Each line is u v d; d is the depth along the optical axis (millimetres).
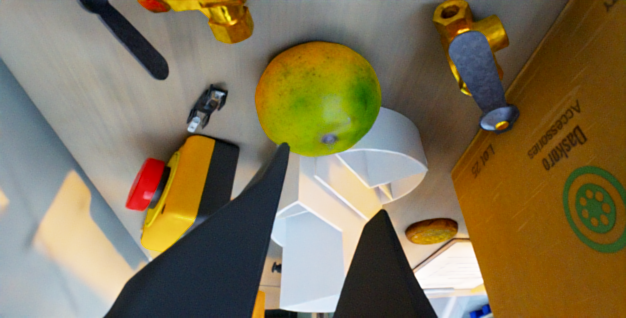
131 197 248
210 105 257
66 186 304
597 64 198
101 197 365
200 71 236
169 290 54
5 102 232
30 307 270
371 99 204
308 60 190
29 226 262
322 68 188
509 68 266
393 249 120
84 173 330
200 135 284
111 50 216
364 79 201
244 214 79
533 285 242
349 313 118
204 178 263
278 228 292
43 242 279
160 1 157
